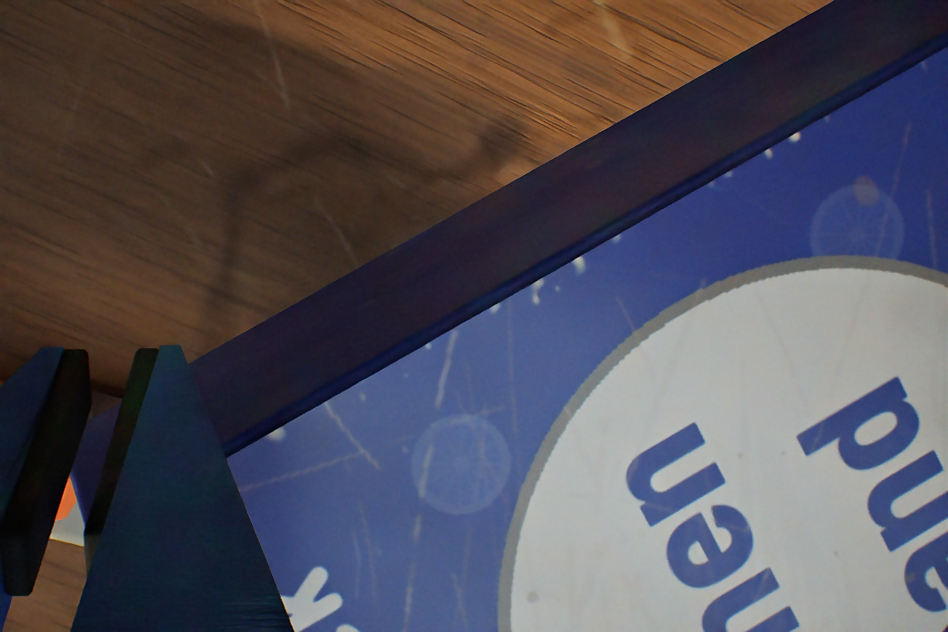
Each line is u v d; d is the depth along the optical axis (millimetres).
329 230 355
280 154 349
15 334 352
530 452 196
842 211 200
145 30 337
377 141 351
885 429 203
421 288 209
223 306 356
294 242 355
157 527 162
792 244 199
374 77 347
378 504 194
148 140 344
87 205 346
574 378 196
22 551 166
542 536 197
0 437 177
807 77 212
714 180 197
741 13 354
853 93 200
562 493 197
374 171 353
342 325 211
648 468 199
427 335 194
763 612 202
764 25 356
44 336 353
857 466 203
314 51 343
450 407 194
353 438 193
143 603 151
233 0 338
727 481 200
